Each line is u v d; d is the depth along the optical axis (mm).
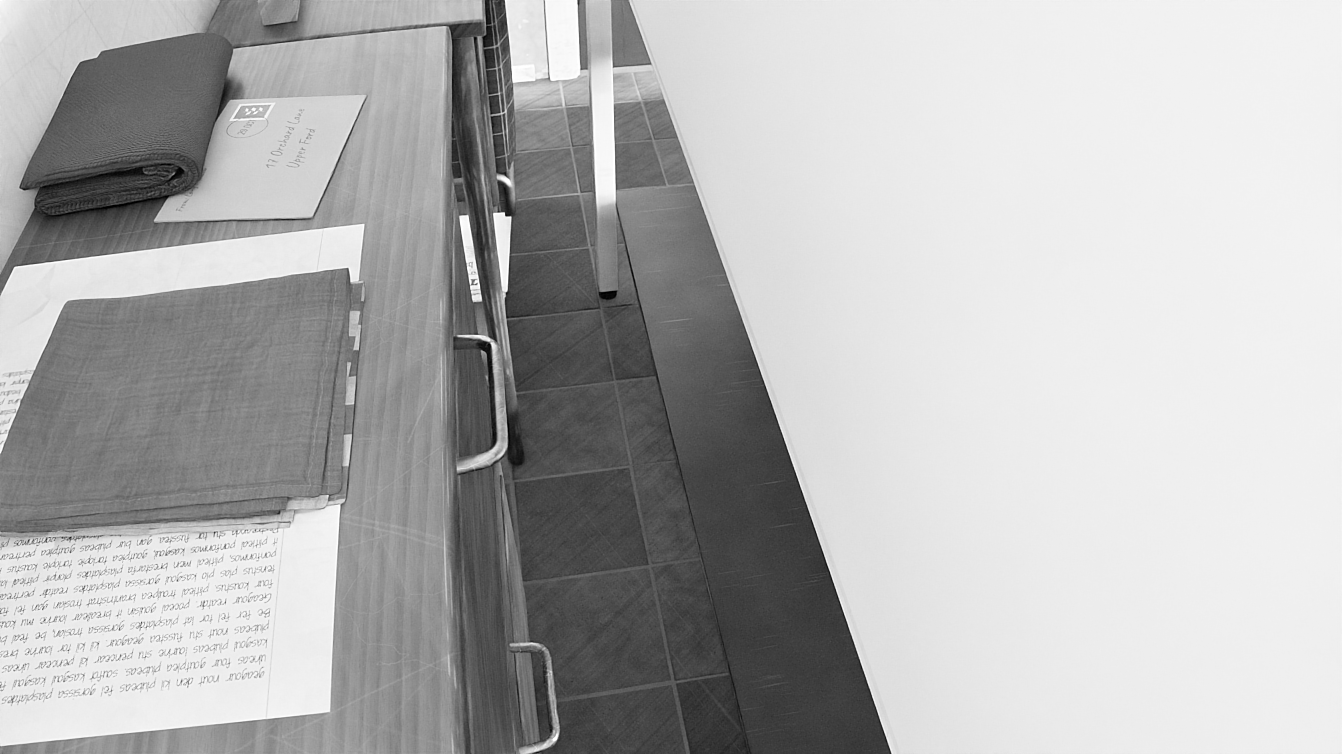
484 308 1378
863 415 384
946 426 305
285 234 597
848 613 489
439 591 417
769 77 459
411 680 386
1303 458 153
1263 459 163
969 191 269
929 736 347
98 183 604
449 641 400
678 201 1785
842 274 389
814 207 415
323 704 375
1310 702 155
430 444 477
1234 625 175
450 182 660
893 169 322
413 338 531
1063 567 240
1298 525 156
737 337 1526
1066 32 209
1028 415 251
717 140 592
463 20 1048
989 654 289
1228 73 160
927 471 324
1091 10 198
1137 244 194
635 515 1561
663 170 2276
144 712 367
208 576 416
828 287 410
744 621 1165
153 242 590
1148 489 200
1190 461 185
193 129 627
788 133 439
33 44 668
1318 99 141
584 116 2445
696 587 1466
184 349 507
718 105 577
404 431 483
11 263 572
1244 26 154
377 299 554
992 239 259
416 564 426
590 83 1600
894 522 362
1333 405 146
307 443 464
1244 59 155
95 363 497
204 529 432
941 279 295
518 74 2550
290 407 479
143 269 569
